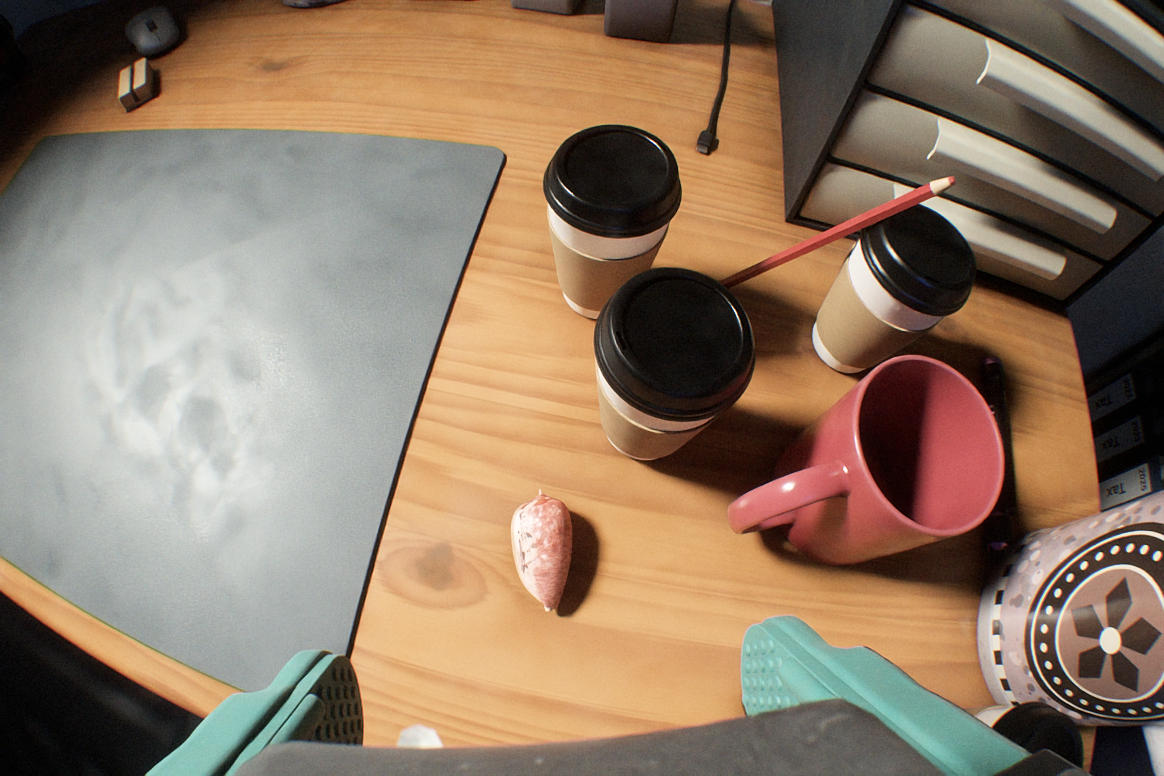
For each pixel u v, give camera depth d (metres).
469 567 0.273
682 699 0.249
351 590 0.262
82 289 0.332
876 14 0.228
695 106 0.421
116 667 0.236
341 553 0.269
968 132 0.258
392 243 0.349
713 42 0.466
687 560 0.277
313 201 0.364
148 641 0.241
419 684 0.248
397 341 0.320
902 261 0.227
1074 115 0.205
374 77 0.429
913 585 0.272
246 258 0.343
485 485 0.291
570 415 0.308
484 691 0.248
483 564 0.274
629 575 0.274
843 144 0.300
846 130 0.290
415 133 0.398
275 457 0.289
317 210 0.361
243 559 0.264
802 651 0.090
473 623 0.261
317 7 0.488
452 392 0.311
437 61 0.439
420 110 0.410
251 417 0.297
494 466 0.295
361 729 0.103
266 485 0.282
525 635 0.260
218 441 0.291
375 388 0.308
